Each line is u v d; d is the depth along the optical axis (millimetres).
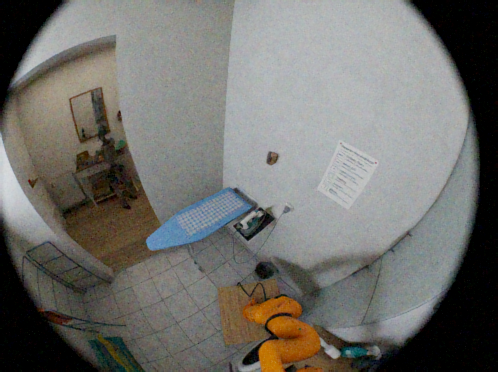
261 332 460
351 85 394
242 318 539
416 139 239
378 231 447
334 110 498
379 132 372
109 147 1366
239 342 405
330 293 633
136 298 894
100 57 971
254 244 1449
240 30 649
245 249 1637
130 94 569
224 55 793
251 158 1033
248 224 887
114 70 1257
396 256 295
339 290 566
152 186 956
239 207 1071
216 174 1378
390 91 272
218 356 551
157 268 1268
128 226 1630
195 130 987
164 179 1005
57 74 537
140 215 1832
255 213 887
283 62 577
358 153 474
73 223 1295
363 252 526
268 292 681
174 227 866
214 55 753
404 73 185
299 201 820
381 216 431
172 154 955
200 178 1260
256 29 575
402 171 322
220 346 655
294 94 616
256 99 807
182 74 706
